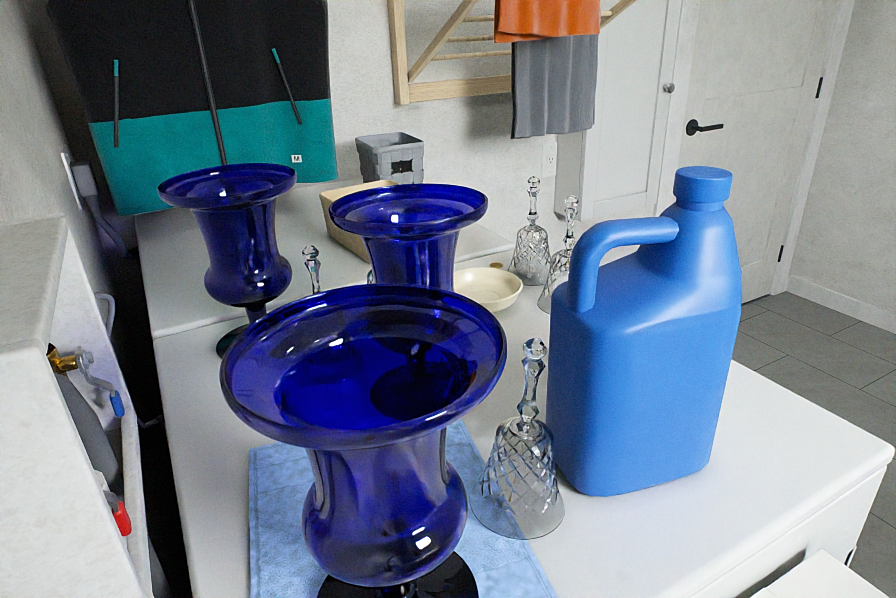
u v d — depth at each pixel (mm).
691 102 2212
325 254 1125
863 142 2575
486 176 1881
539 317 867
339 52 1509
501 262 1060
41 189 818
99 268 1236
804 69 2487
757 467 572
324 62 1221
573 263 480
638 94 1881
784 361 2471
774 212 2772
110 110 1062
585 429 511
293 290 982
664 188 2295
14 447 267
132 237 1434
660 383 492
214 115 1151
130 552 372
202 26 1085
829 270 2852
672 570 471
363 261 1087
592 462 522
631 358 471
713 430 550
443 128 1740
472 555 486
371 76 1574
